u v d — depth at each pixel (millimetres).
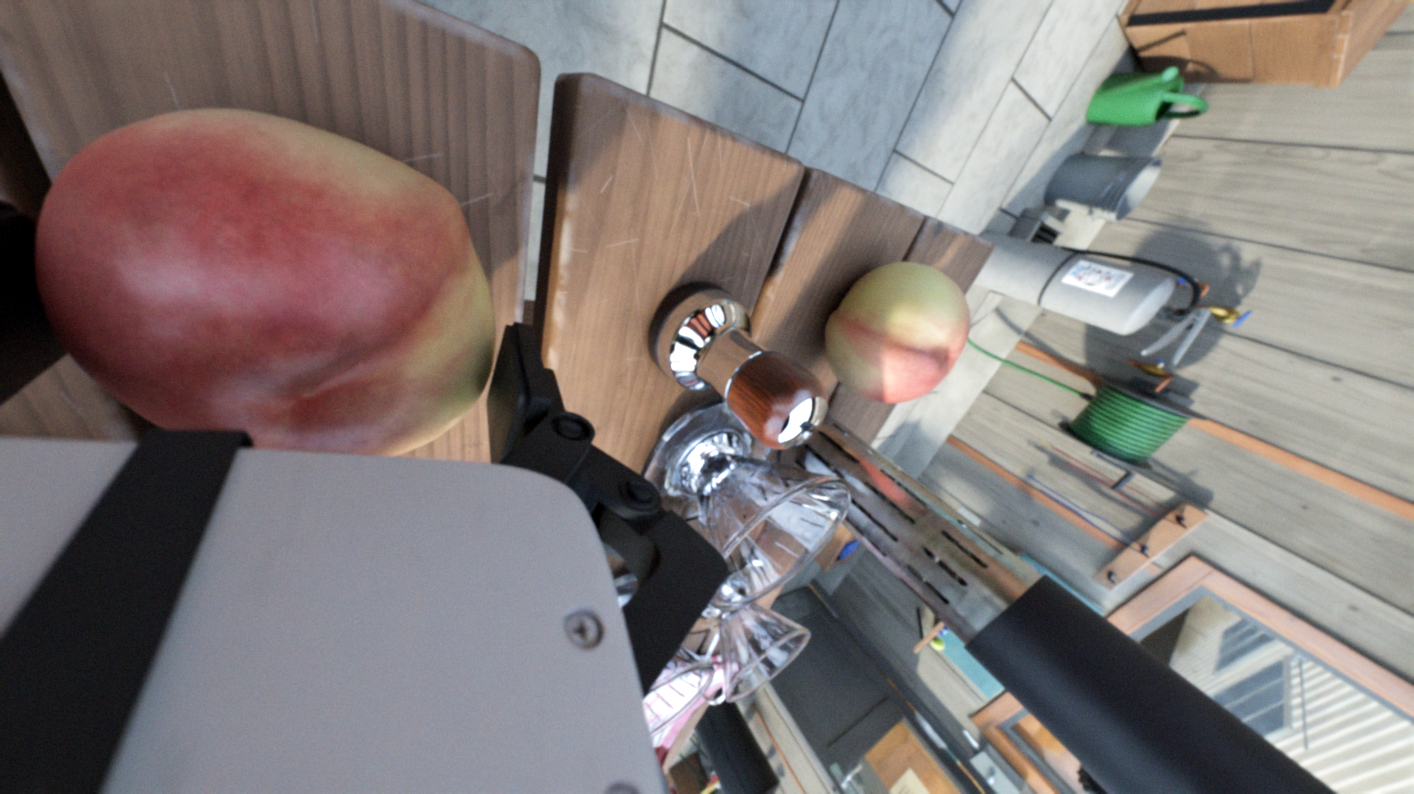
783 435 155
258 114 79
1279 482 1497
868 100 1064
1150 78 1326
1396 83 1278
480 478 62
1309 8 1082
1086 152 1754
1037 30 1223
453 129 126
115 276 64
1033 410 2075
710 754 3478
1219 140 1553
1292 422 1467
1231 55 1329
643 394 228
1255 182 1498
